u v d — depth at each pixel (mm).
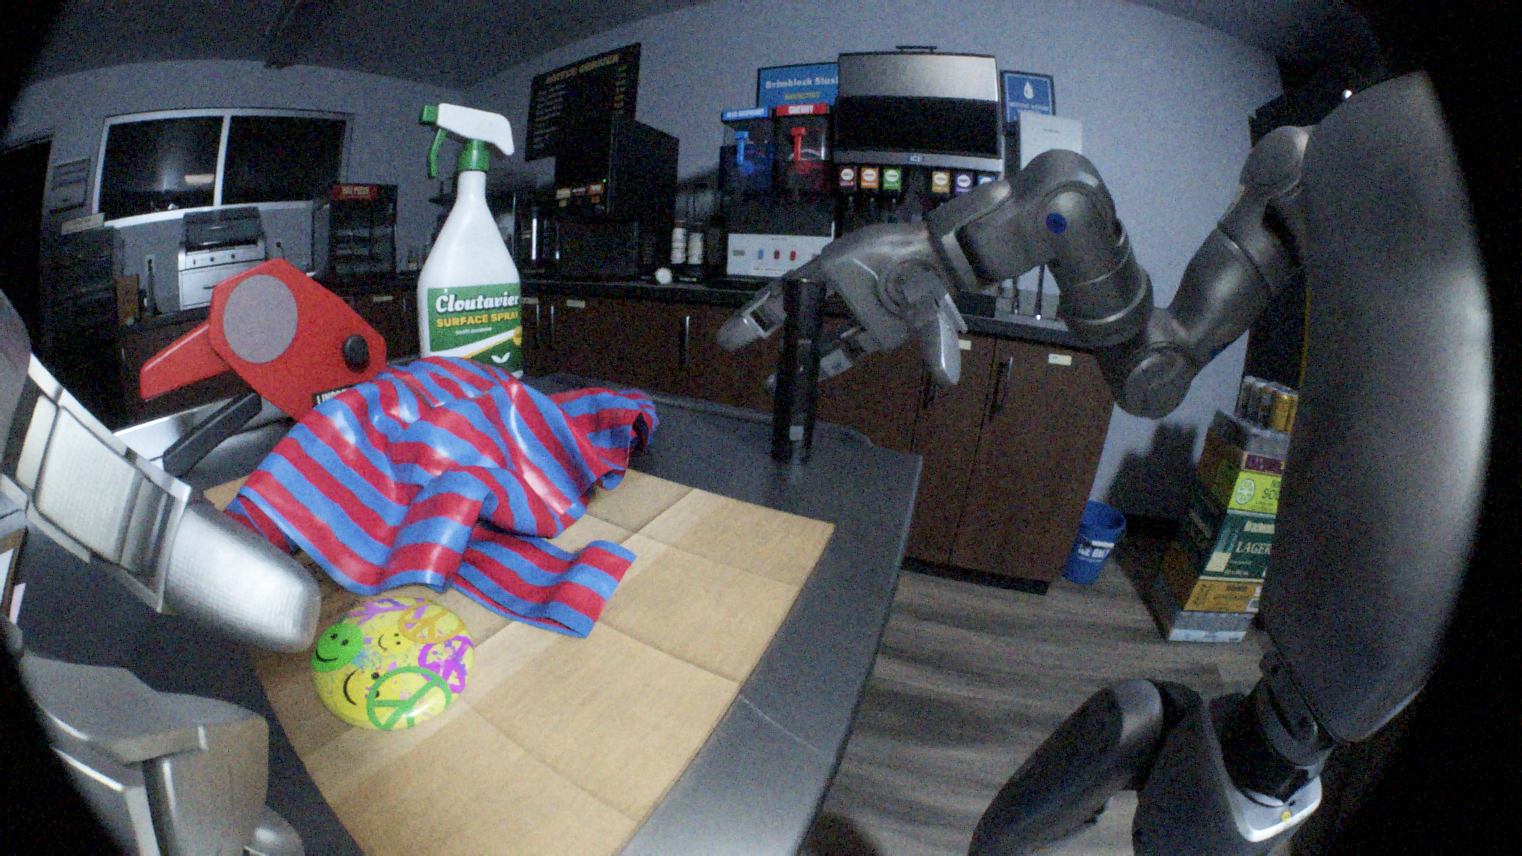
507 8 1810
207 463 185
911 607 1294
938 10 1498
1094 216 190
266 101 1556
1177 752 125
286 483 117
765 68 1904
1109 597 1185
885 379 1341
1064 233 204
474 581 139
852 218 1428
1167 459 1437
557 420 193
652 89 2196
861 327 327
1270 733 65
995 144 1100
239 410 204
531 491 168
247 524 124
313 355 251
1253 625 771
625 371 1769
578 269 2197
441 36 1954
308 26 1317
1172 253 1292
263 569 51
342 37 1580
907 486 258
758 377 1526
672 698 110
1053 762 235
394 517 154
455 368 308
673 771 87
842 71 1269
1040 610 1198
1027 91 1427
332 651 90
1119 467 1559
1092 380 1056
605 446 208
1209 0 698
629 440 204
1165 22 987
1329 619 55
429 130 2768
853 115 1266
